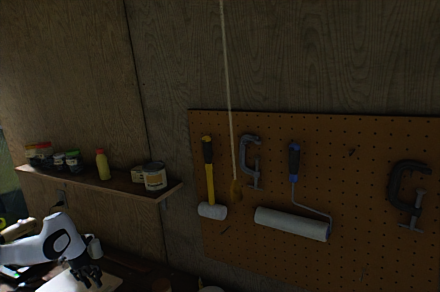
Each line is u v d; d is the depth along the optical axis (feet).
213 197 3.898
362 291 3.442
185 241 4.771
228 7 3.305
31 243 3.731
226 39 3.424
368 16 2.714
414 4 2.545
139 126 4.511
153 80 4.117
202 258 4.695
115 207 5.400
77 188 5.800
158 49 3.923
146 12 3.843
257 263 4.069
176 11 3.631
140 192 4.165
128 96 4.435
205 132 3.845
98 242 5.461
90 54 4.552
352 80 2.924
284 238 3.738
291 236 3.680
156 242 5.131
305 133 3.210
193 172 4.264
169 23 3.727
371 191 3.062
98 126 4.964
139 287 4.743
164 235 4.977
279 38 3.138
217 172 3.943
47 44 4.956
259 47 3.267
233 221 4.058
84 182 4.661
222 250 4.314
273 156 3.474
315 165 3.262
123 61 4.277
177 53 3.799
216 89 3.678
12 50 5.454
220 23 3.404
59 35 4.754
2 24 5.349
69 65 4.854
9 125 6.292
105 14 4.179
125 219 5.362
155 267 5.134
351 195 3.172
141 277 4.945
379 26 2.697
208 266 4.681
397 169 2.828
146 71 4.129
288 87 3.240
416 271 3.090
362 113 2.968
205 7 3.435
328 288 3.646
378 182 3.004
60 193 6.114
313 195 3.378
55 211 6.454
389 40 2.692
